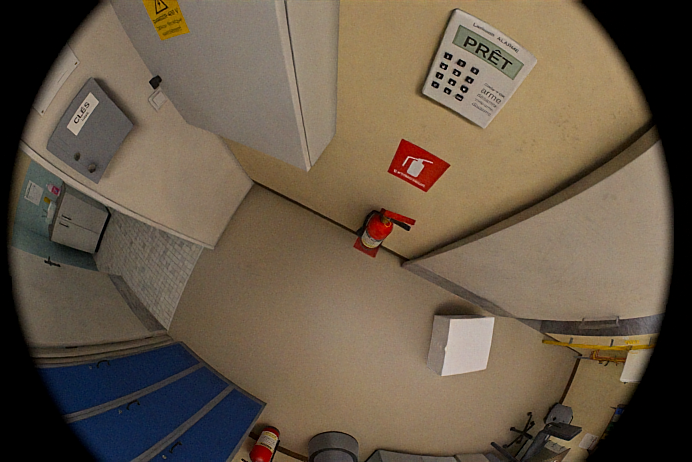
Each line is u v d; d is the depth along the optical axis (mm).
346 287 1475
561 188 295
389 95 396
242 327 1371
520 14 88
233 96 368
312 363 1328
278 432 1124
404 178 659
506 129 298
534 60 134
